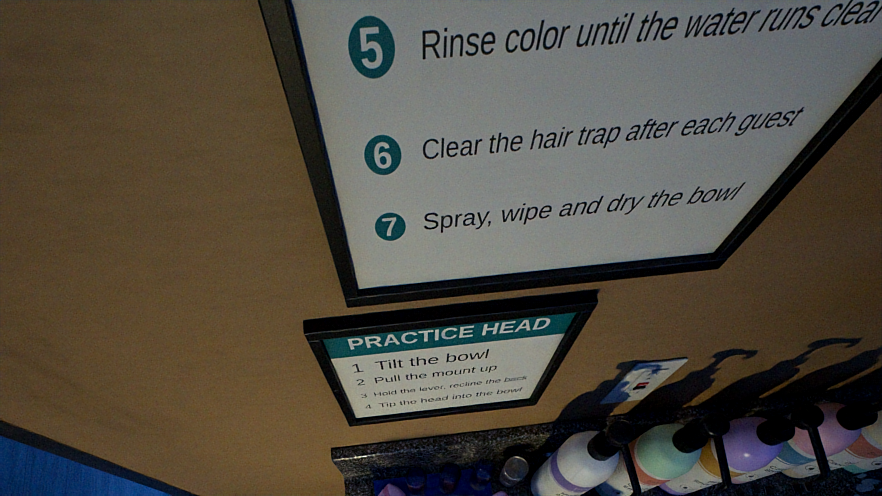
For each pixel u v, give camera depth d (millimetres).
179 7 162
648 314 410
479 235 281
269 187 236
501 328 390
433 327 364
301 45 173
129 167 216
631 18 178
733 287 384
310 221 261
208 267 285
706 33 186
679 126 226
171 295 306
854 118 227
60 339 337
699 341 476
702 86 208
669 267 326
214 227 256
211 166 221
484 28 175
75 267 272
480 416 615
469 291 324
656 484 618
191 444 579
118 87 183
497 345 418
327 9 163
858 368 620
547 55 187
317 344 366
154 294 303
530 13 172
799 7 181
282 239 271
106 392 422
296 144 216
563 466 576
